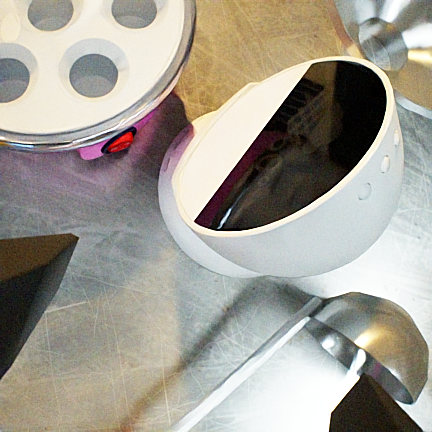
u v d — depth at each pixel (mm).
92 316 259
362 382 73
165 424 260
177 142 278
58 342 252
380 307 234
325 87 211
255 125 226
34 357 247
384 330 221
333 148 180
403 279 313
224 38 303
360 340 220
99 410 251
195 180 227
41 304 64
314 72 225
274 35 314
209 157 232
